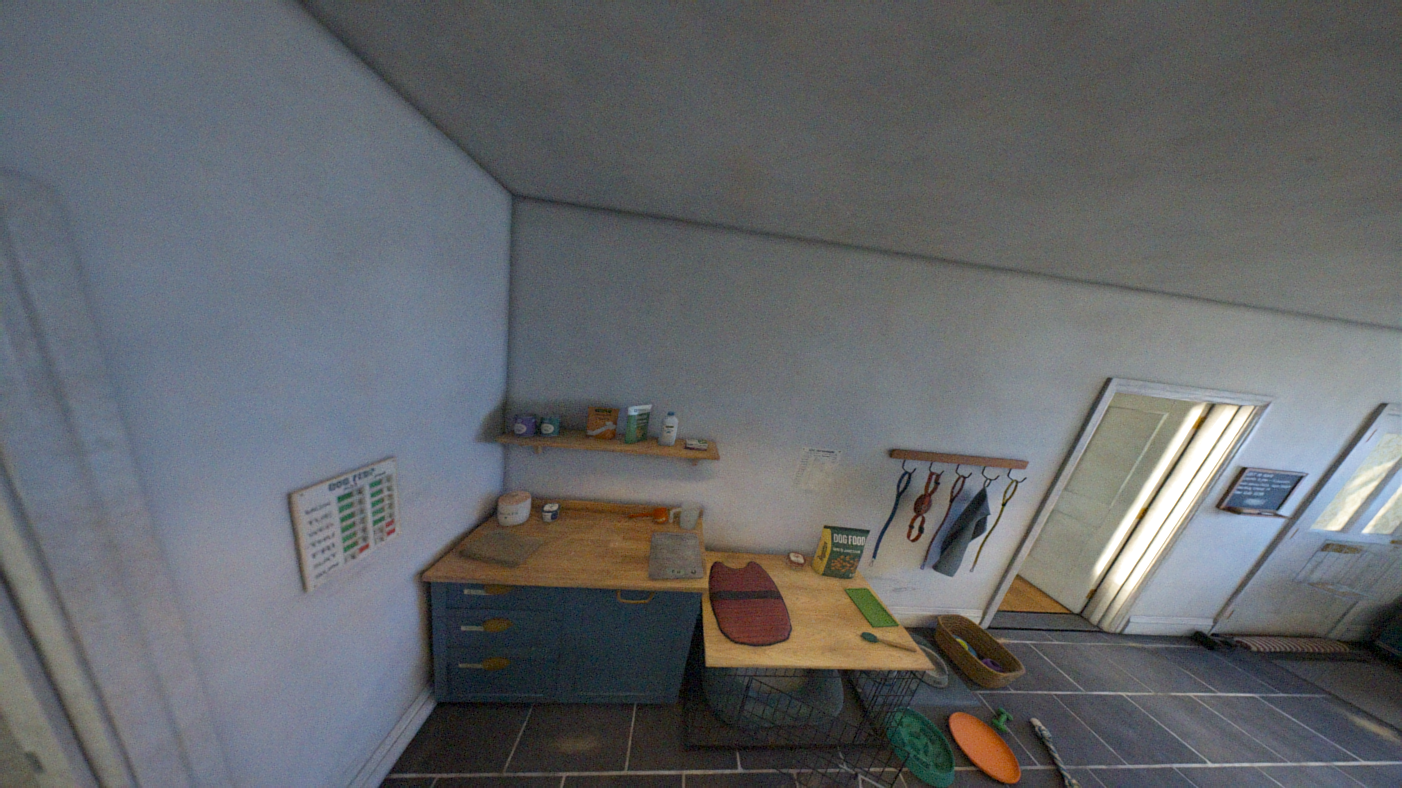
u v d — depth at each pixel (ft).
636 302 3.959
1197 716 4.635
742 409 4.433
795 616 3.848
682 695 4.139
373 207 2.126
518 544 3.593
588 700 3.730
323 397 2.028
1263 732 4.509
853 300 4.125
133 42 1.184
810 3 1.347
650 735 3.675
